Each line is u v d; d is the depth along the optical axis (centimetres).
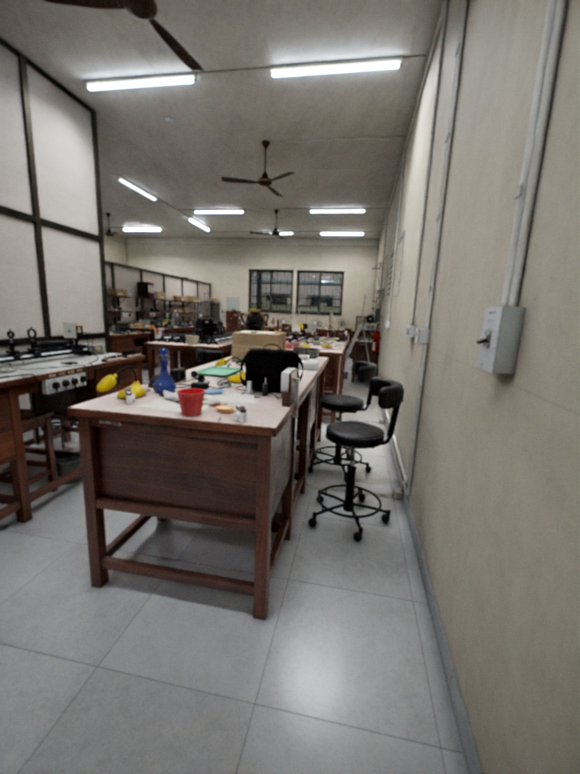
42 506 235.5
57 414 281.6
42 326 389.9
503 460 101.2
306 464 265.4
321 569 188.5
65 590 167.4
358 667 136.8
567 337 75.1
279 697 124.9
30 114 354.5
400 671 135.9
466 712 113.3
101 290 474.3
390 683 131.3
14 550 192.8
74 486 263.1
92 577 169.0
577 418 69.6
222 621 154.4
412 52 318.0
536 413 85.2
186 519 153.8
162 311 898.4
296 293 1167.8
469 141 163.5
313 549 204.2
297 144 500.6
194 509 156.1
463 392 142.8
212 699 123.3
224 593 169.7
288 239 1130.3
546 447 79.7
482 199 138.2
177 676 130.5
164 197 767.5
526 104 104.8
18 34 316.9
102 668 132.2
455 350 159.1
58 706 119.2
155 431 148.0
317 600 168.0
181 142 509.7
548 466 78.3
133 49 329.2
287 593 171.4
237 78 364.0
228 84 374.3
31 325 376.7
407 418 279.0
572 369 72.5
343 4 272.0
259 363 194.4
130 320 799.9
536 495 82.3
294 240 1127.6
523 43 110.5
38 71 360.4
